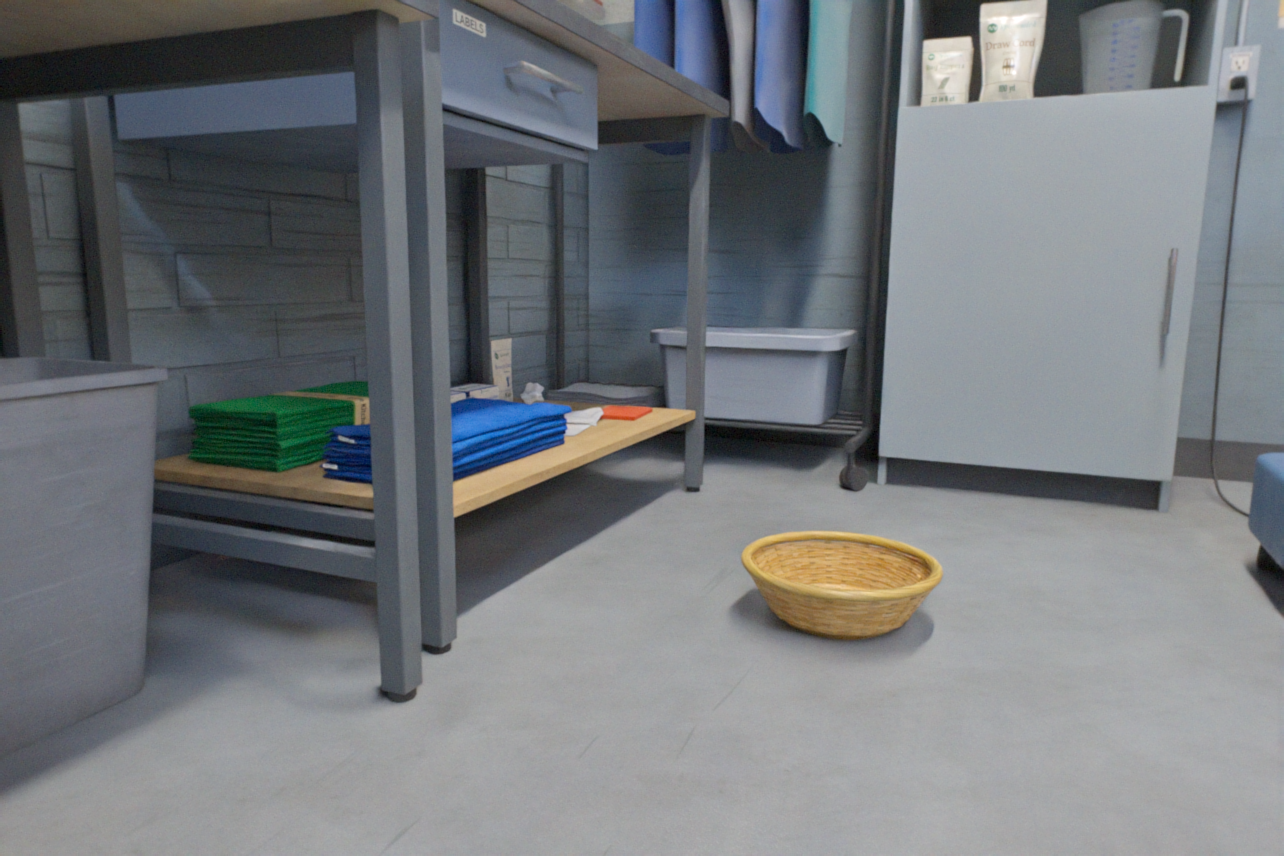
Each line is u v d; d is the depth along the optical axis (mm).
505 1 1121
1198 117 1740
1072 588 1416
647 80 1562
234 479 1289
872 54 2371
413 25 1014
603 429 1729
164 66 1014
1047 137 1847
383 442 964
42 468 889
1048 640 1211
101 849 759
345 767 884
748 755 912
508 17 1190
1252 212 2092
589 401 2395
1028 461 1956
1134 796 849
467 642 1184
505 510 1849
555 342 2642
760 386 2185
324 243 1753
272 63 951
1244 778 883
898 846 770
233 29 966
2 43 1050
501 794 840
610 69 1482
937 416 2019
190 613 1279
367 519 1159
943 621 1273
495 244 2308
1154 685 1081
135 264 1391
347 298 1827
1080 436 1907
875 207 2130
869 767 892
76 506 927
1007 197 1894
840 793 847
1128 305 1834
